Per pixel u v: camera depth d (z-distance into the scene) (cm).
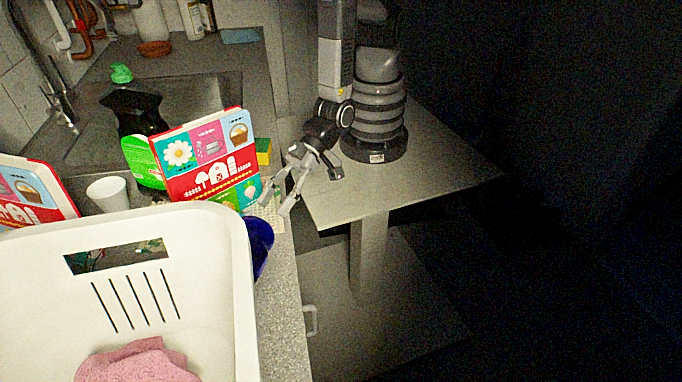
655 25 135.1
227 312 50.0
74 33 124.5
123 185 73.4
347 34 59.5
